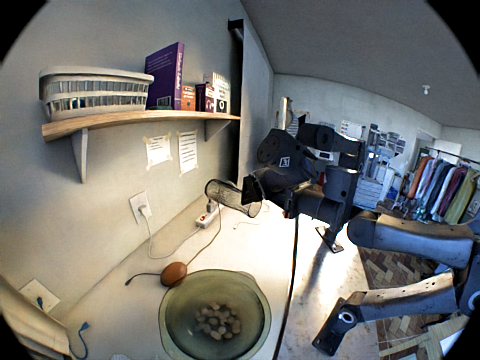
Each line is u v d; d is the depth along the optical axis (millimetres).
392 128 2056
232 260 489
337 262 450
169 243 534
